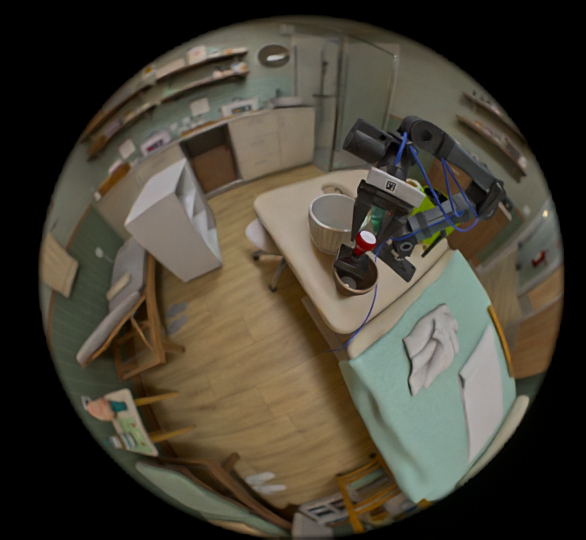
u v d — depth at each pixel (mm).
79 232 365
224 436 632
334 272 359
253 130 1153
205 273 1178
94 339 241
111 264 837
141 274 784
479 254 1092
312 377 857
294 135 1401
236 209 1513
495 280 1120
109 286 756
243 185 1731
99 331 280
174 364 840
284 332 985
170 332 943
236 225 1404
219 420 690
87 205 424
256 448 610
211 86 677
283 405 774
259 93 1033
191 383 793
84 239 443
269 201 622
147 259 903
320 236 423
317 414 744
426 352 316
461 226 1030
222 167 1394
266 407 764
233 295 1096
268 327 999
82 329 305
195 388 780
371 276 381
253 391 809
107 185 593
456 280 449
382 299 433
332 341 878
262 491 382
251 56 471
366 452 573
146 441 206
